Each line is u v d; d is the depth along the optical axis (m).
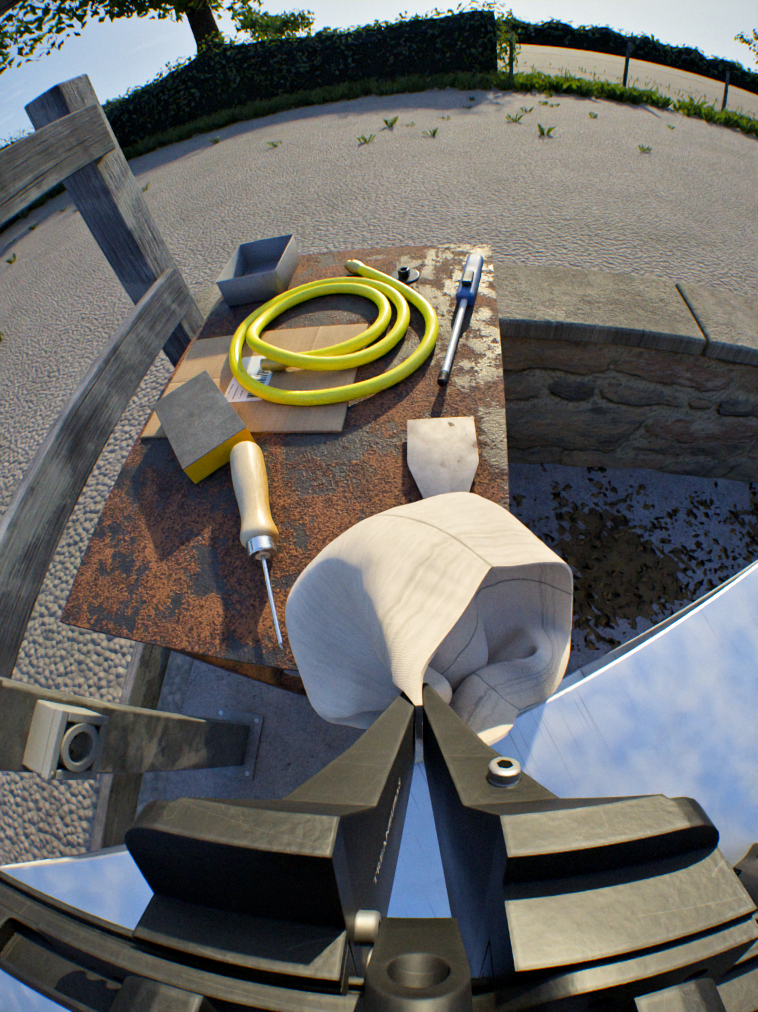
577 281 0.793
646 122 3.603
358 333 0.445
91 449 0.572
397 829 0.080
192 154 4.567
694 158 2.730
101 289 2.314
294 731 0.907
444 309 0.455
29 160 0.325
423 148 2.896
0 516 1.403
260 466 0.344
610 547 1.002
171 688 0.992
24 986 0.140
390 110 4.219
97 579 0.341
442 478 0.333
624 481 1.102
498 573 0.268
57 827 0.820
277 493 0.357
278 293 0.504
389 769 0.072
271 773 0.865
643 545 0.992
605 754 0.206
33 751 0.342
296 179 2.789
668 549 0.991
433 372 0.404
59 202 5.615
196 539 0.346
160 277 0.684
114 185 0.513
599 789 0.197
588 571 0.984
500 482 0.334
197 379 0.408
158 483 0.384
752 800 0.173
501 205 2.075
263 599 0.312
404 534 0.173
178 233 2.565
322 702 0.214
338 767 0.073
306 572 0.218
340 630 0.221
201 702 0.960
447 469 0.337
